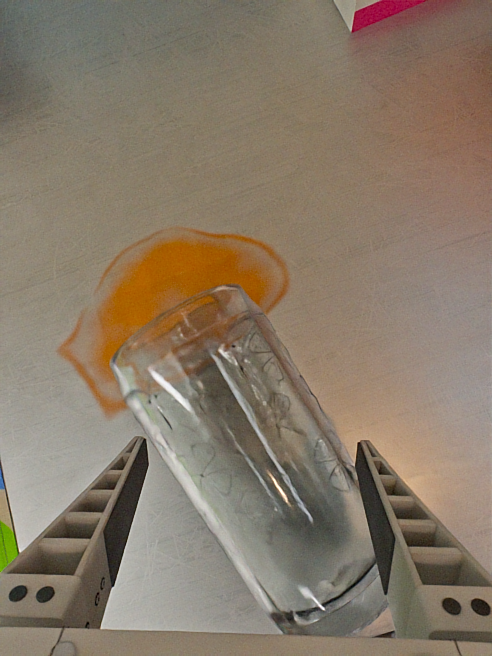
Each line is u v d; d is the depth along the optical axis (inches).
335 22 11.36
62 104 11.69
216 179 10.90
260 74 11.30
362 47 11.17
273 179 10.76
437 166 10.44
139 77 11.61
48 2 12.31
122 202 11.03
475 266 9.95
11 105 11.83
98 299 10.64
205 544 9.44
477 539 8.98
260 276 10.32
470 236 10.08
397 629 5.53
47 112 11.68
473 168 10.35
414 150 10.56
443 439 9.37
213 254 10.52
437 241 10.13
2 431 10.28
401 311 9.92
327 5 11.47
